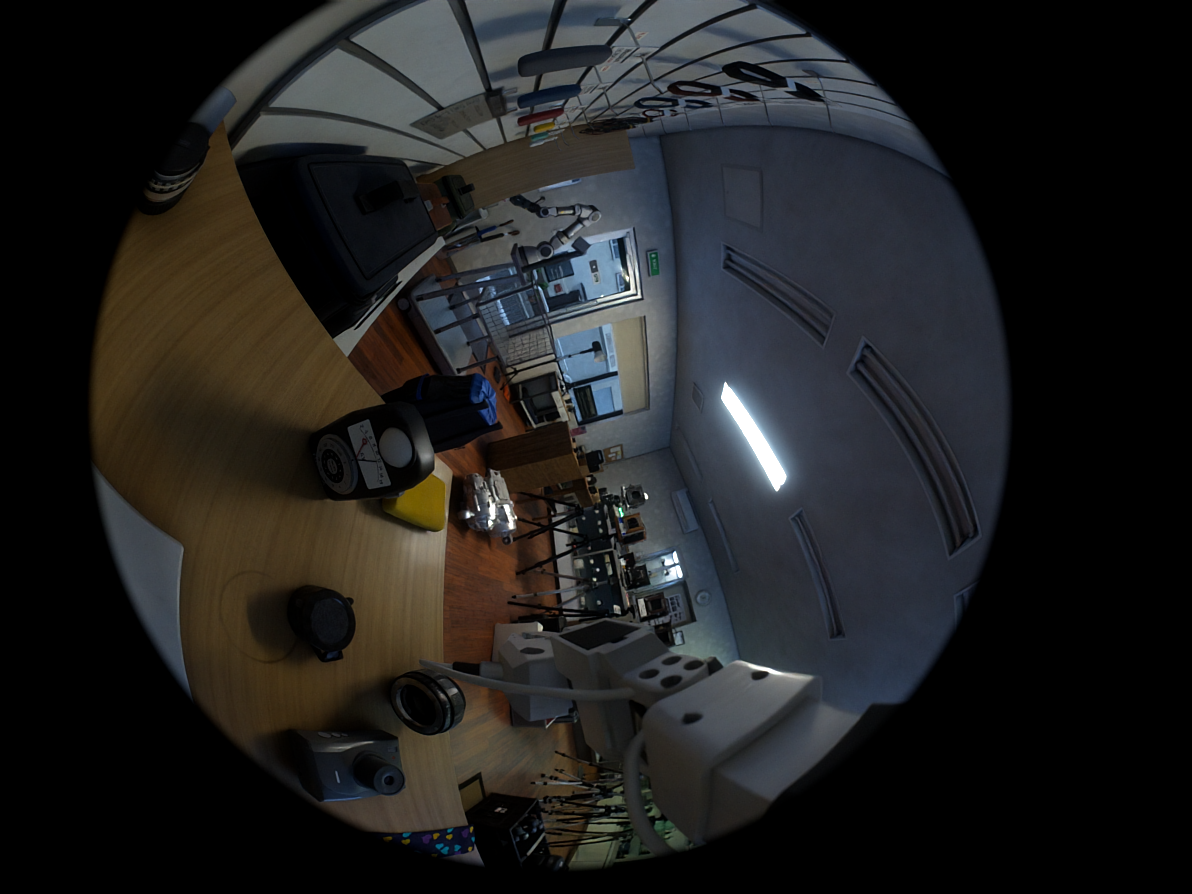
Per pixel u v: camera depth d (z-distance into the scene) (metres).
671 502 4.923
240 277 0.102
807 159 0.602
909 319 0.442
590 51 0.125
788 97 0.194
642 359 4.022
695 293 2.702
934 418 0.363
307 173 0.145
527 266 1.567
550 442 2.431
